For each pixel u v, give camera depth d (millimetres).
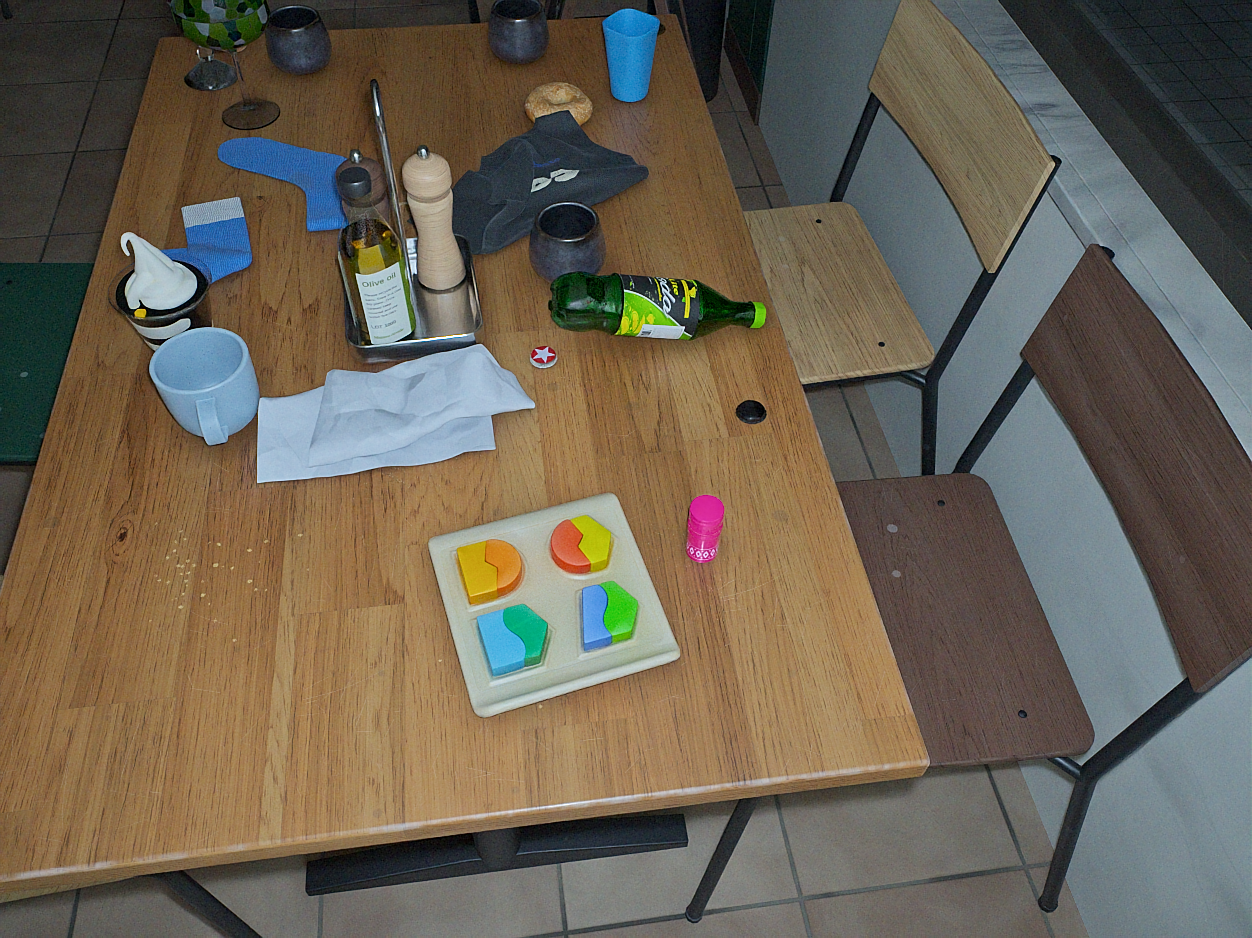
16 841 756
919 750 814
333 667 850
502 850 1396
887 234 1920
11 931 1426
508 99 1398
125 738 808
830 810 1554
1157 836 1261
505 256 1188
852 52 2006
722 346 1100
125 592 892
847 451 2007
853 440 2026
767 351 1097
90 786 783
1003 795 1574
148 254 958
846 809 1555
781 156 2548
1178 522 1018
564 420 1029
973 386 1630
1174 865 1233
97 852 752
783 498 971
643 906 1461
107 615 877
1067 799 1468
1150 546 1055
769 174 2585
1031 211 1287
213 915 1165
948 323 1698
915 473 1899
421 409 994
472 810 776
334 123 1353
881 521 1327
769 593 904
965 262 1615
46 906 1447
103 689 834
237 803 777
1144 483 1070
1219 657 943
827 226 1714
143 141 1319
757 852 1512
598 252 1128
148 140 1320
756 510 961
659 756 806
